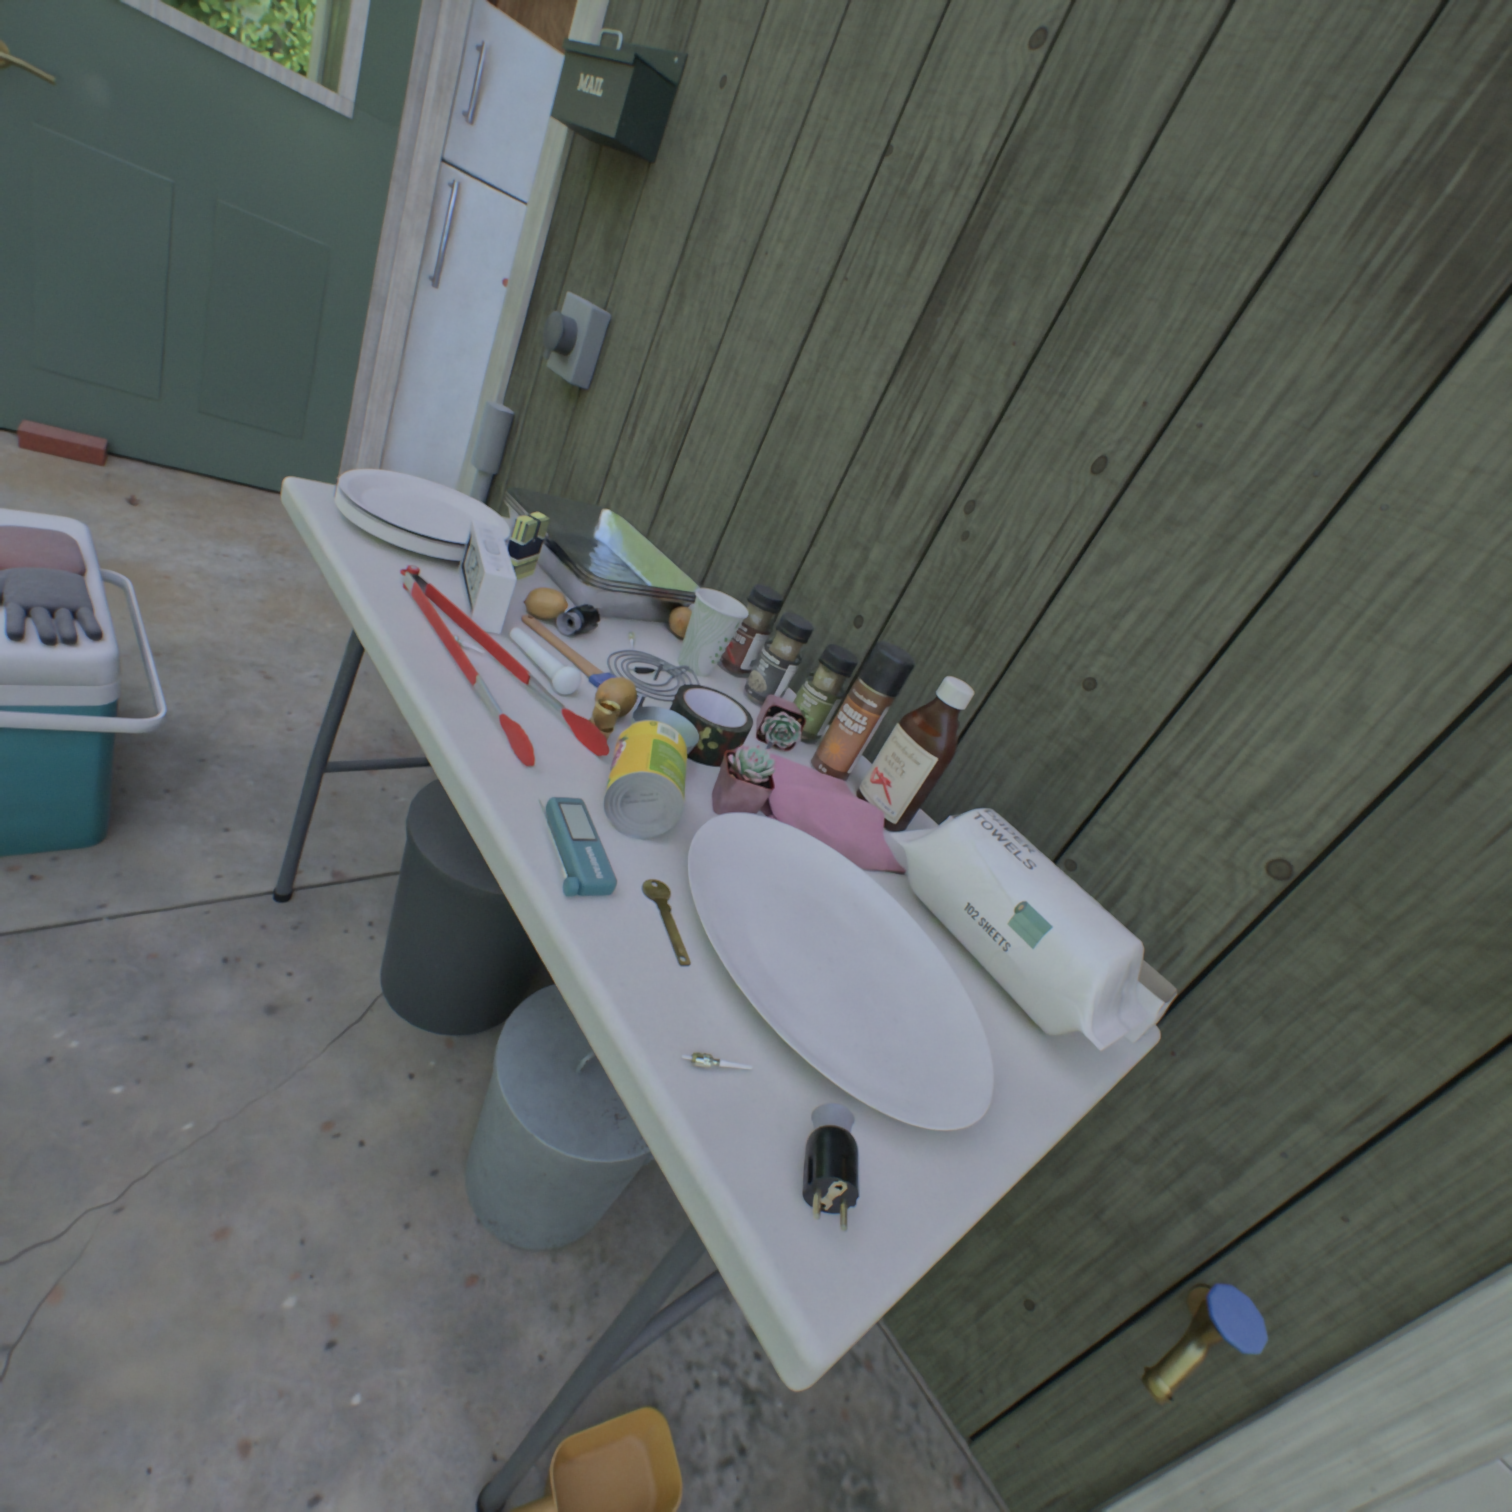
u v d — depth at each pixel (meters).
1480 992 0.703
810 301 1.231
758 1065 0.570
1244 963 0.835
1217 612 0.842
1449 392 0.704
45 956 1.127
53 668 1.101
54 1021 1.063
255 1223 0.971
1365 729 0.755
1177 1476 0.881
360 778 1.712
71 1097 0.999
